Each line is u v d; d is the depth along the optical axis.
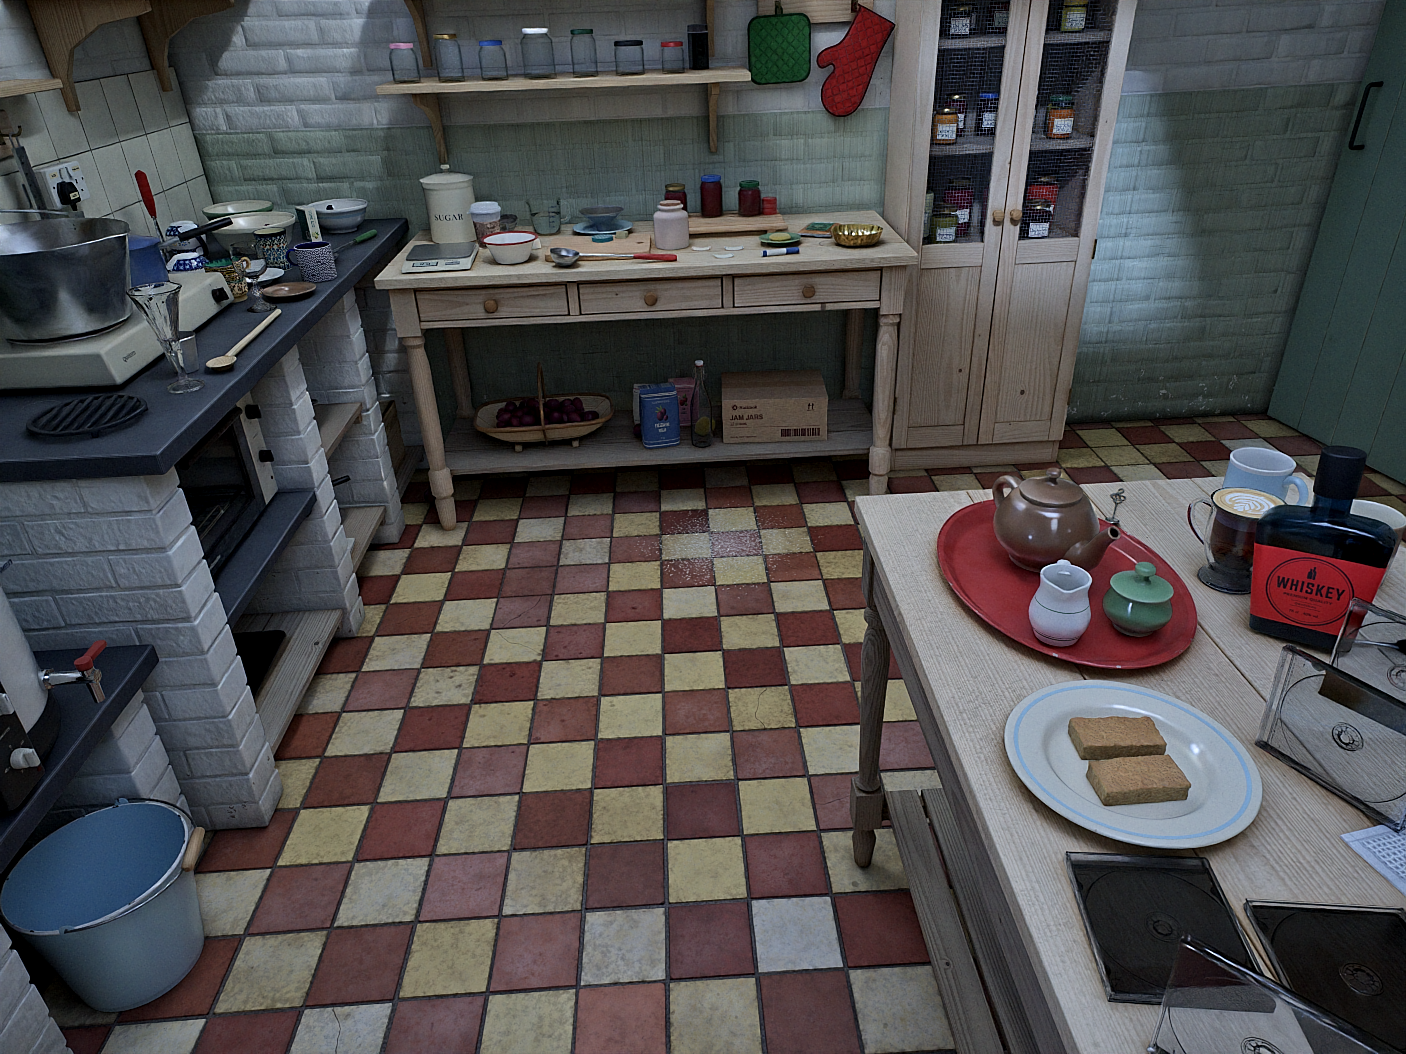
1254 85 3.104
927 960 1.686
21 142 2.212
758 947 1.718
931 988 1.639
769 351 3.451
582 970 1.691
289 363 2.238
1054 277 3.028
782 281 2.731
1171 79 3.079
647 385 3.100
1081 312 3.083
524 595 2.740
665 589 2.741
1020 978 0.925
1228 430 3.547
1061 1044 0.829
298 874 1.898
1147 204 3.265
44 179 2.239
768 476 3.347
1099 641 1.179
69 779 1.483
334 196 3.121
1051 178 3.064
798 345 3.443
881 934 1.733
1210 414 3.665
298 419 2.273
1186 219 3.297
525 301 2.722
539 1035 1.590
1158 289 3.412
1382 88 3.009
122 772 1.728
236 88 2.958
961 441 3.285
